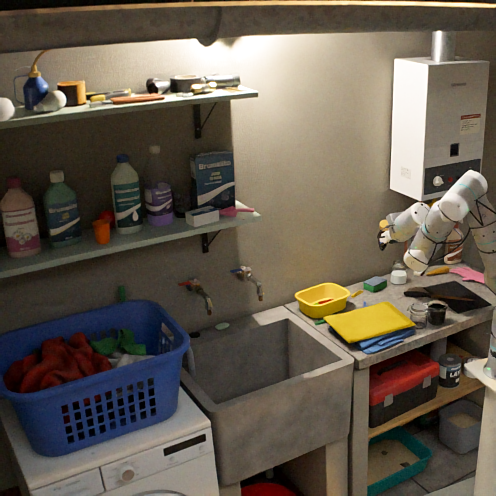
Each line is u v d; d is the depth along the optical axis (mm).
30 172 2120
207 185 2452
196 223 2362
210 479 2278
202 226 2371
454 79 2874
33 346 2166
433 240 2534
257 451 2413
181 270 2603
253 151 2639
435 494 3122
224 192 2503
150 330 2380
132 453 2043
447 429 3433
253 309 2880
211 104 2461
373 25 1162
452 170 3038
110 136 2258
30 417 1864
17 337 2127
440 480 3234
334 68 2749
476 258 3704
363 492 2919
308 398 2482
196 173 2412
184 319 2679
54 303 2311
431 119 2865
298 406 2464
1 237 2121
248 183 2671
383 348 2654
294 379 2439
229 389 2778
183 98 2171
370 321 2769
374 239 3191
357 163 2984
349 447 2803
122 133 2282
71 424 1948
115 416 2043
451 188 2377
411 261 2665
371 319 2783
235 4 970
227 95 2258
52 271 2272
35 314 2277
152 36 933
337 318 2771
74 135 2176
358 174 3007
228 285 2762
